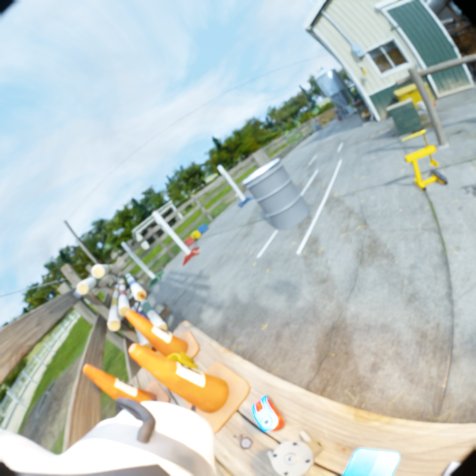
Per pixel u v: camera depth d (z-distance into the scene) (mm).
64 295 1052
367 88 3595
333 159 3786
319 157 4849
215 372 486
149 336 603
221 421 317
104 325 1369
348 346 776
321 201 2474
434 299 561
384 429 123
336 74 7920
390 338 631
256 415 262
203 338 693
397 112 2011
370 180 1961
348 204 1921
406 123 2013
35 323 481
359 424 164
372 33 2061
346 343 799
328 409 231
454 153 948
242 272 2308
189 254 4548
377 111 3912
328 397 606
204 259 3781
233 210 6275
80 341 5121
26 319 432
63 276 44554
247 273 2207
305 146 9223
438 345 392
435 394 242
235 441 257
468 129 816
